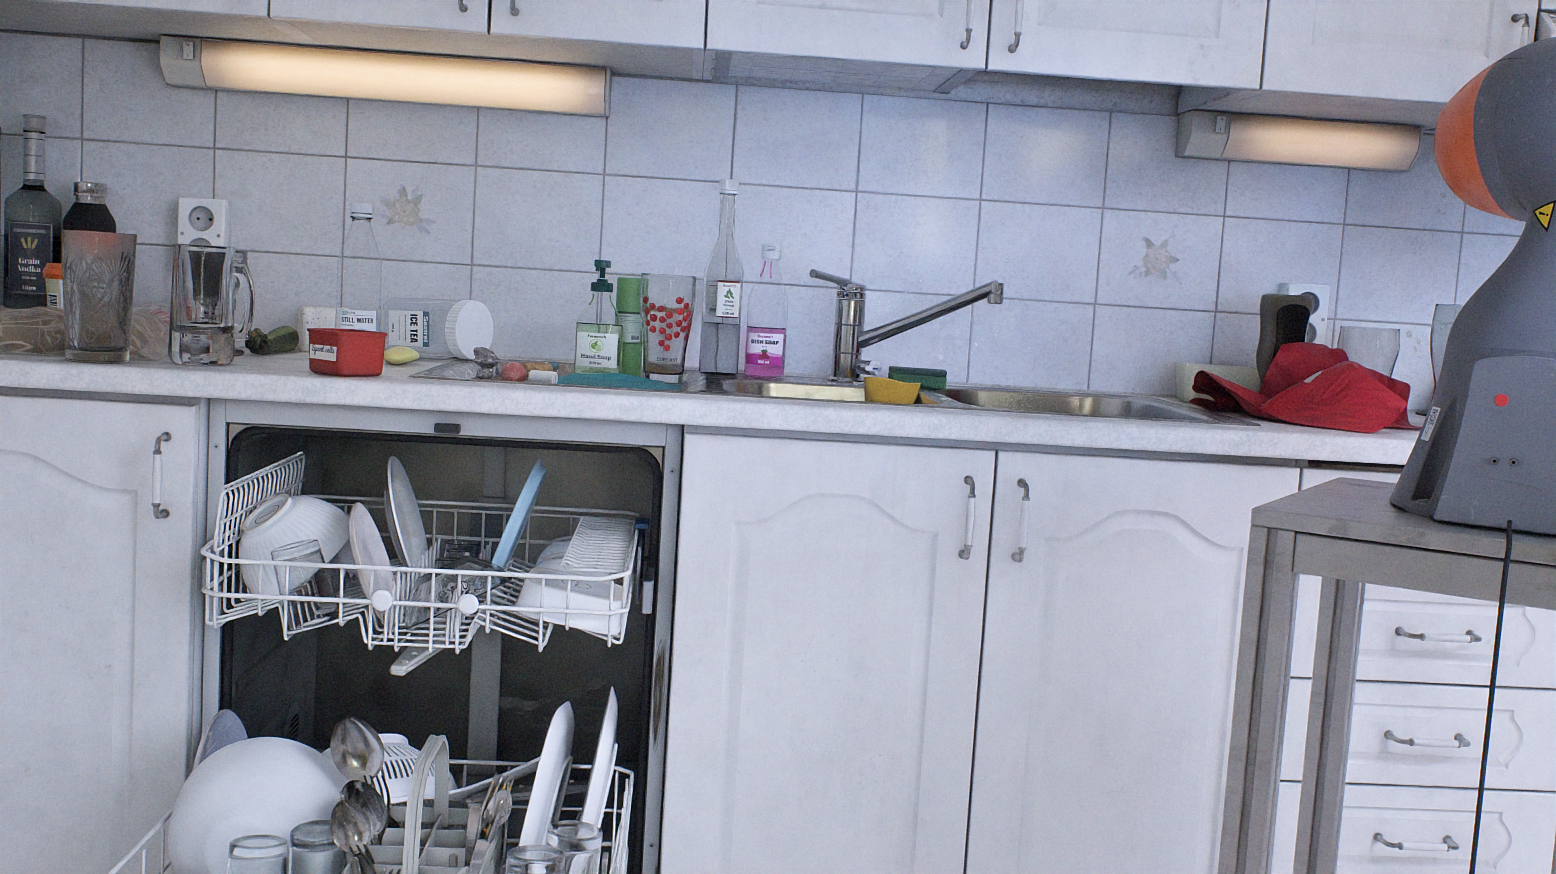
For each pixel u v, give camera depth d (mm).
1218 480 1959
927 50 2146
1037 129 2497
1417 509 1397
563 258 2469
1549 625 2008
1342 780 1698
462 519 2464
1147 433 1916
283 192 2430
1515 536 1291
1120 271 2529
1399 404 2072
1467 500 1330
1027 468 1942
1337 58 2184
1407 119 2402
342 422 1928
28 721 1894
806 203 2485
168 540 1882
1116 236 2523
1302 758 2005
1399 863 2032
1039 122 2496
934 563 1948
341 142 2428
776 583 1936
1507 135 1355
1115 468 1949
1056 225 2515
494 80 2360
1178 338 2547
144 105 2403
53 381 1824
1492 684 1240
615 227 2469
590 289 2477
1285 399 2159
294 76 2348
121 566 1883
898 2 2139
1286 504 1413
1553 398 1291
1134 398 2428
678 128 2460
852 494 1931
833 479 1927
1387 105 2262
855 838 1978
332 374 1894
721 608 1935
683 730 1948
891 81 2381
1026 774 1987
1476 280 2570
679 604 1931
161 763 1910
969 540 1910
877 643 1953
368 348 1906
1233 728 1393
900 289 2509
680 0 2117
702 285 2488
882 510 1937
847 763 1967
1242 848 1401
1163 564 1966
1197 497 1960
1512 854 2038
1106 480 1950
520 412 1864
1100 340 2539
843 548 1937
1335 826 1686
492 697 2487
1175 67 2171
